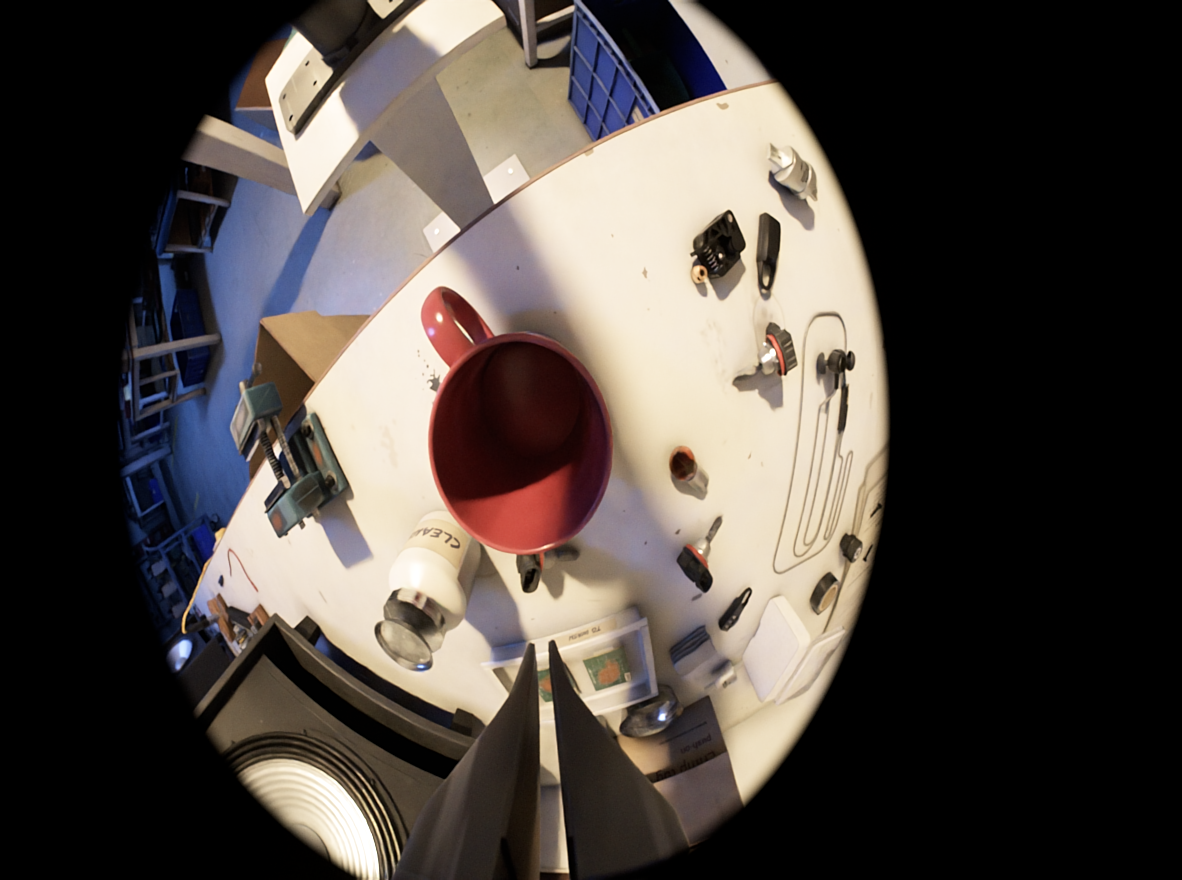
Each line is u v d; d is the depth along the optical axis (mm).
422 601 160
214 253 1142
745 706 263
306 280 1075
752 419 170
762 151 112
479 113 791
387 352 210
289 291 1106
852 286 110
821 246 115
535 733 66
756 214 130
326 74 130
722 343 163
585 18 364
